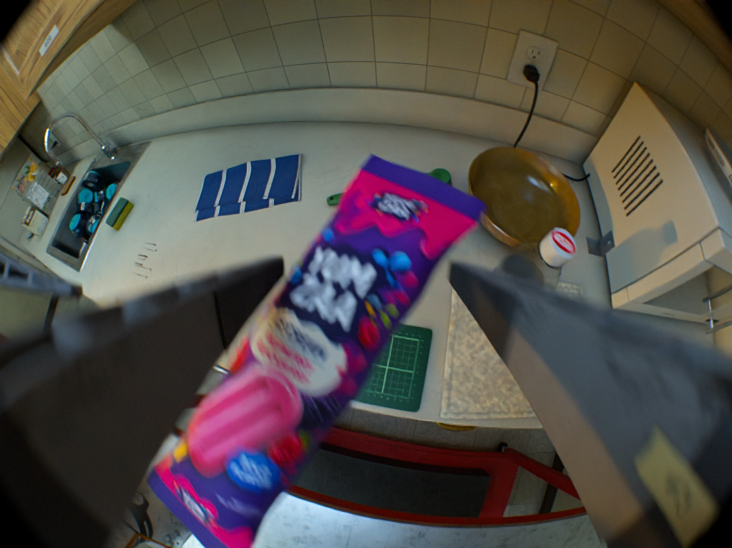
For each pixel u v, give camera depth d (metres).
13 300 0.959
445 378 0.375
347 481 0.785
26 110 0.323
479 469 0.827
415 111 0.546
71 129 0.630
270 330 0.081
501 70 0.399
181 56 0.434
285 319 0.080
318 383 0.075
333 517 0.333
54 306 1.531
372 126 0.599
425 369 0.385
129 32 0.316
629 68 0.250
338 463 0.816
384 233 0.092
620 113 0.326
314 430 0.073
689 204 0.185
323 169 0.554
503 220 0.468
